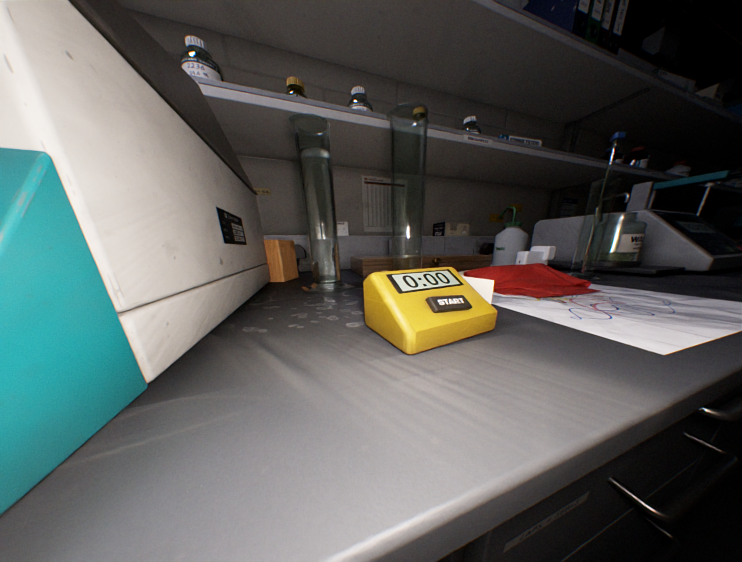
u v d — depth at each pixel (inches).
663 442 9.68
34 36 2.35
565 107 29.33
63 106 2.56
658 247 17.46
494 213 33.80
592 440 2.61
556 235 24.21
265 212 23.42
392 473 2.23
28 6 2.33
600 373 3.92
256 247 11.48
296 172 23.37
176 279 4.31
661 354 4.56
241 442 2.62
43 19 2.46
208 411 3.13
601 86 25.54
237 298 7.65
